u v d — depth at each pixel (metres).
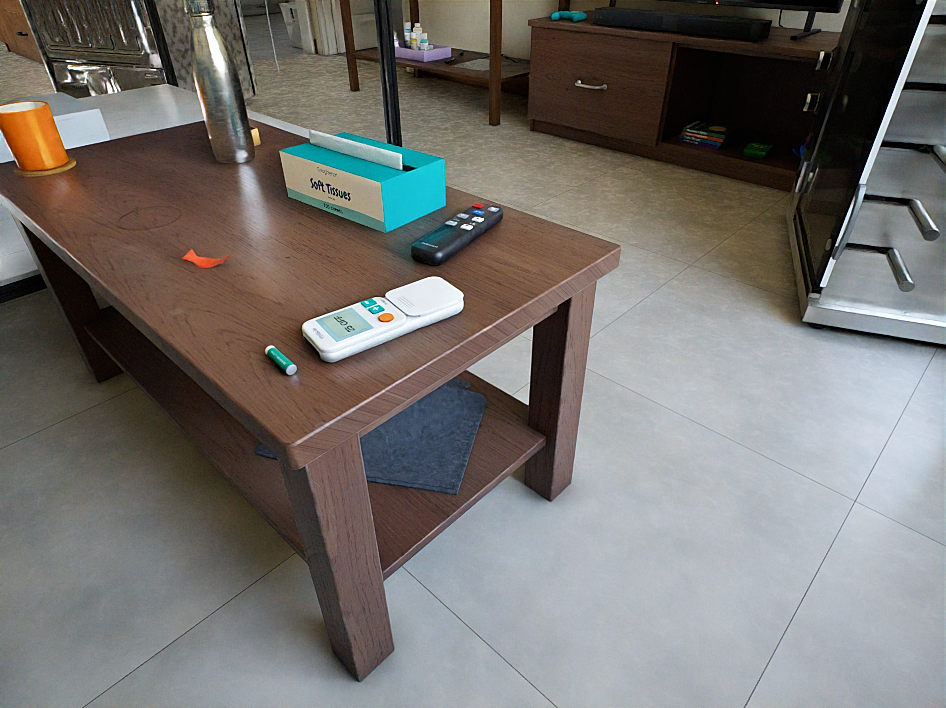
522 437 0.923
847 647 0.793
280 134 1.189
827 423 1.147
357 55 3.339
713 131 2.282
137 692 0.754
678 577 0.880
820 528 0.949
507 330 0.643
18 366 1.317
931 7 1.019
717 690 0.750
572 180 2.241
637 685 0.756
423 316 0.604
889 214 1.230
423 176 0.820
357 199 0.809
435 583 0.875
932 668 0.770
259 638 0.810
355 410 0.515
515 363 1.311
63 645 0.804
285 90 3.506
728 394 1.220
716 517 0.968
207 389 0.568
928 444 1.099
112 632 0.818
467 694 0.749
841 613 0.832
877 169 1.193
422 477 0.853
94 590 0.870
